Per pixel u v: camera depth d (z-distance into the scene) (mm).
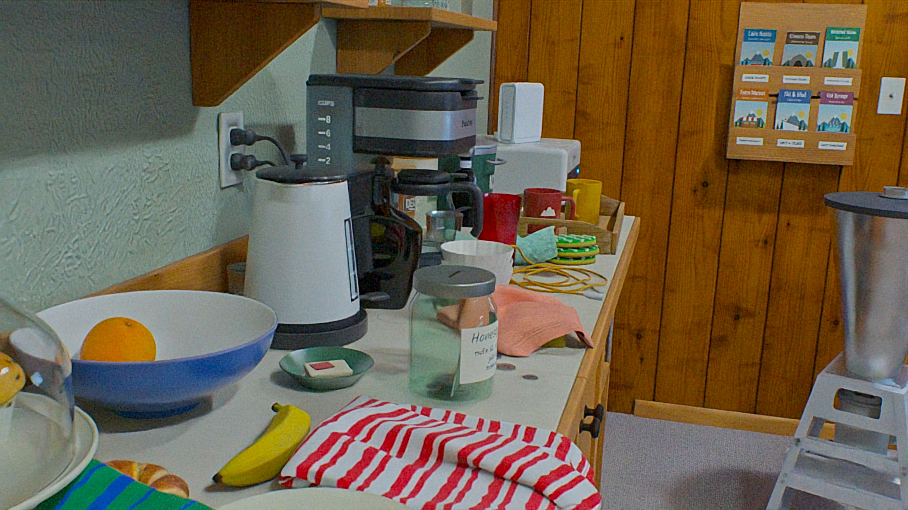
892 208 2080
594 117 3128
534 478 778
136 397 839
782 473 2359
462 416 927
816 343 3104
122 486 663
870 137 2921
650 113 3079
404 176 1474
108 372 817
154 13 1176
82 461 630
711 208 3094
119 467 735
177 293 1060
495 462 794
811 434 2547
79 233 1068
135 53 1143
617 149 3132
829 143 2844
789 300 3094
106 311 1026
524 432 899
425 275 981
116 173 1127
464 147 1479
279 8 1218
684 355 3226
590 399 1614
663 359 3248
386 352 1147
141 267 1199
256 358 909
